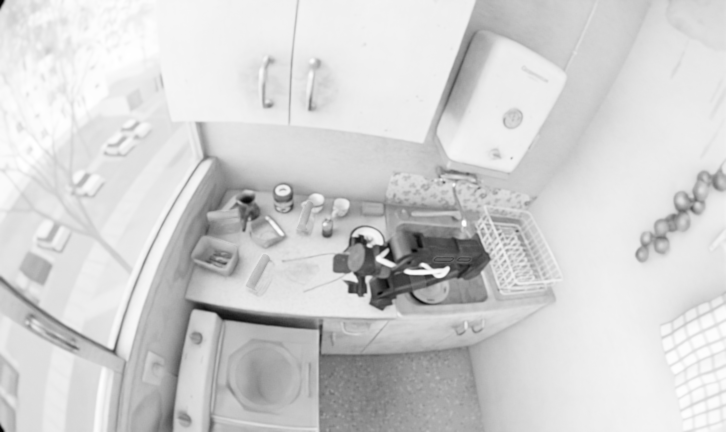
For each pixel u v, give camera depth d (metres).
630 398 0.414
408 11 0.339
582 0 0.417
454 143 0.677
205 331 0.576
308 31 0.355
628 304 0.562
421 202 1.101
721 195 0.239
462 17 0.344
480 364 1.374
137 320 0.381
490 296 0.875
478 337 1.280
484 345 1.384
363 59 0.407
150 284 0.451
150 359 0.384
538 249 1.092
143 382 0.338
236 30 0.327
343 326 0.798
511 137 0.642
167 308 0.513
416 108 0.493
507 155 0.692
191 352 0.520
